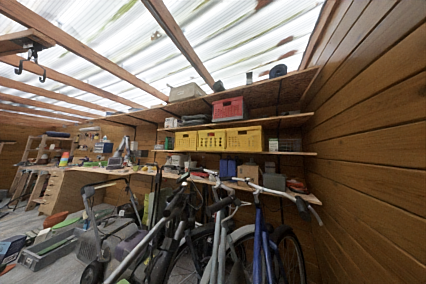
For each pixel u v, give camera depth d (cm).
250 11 84.8
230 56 122.3
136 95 202.3
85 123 386.0
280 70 93.9
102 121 244.0
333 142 68.1
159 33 99.5
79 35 111.3
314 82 94.2
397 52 40.5
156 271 61.5
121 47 117.3
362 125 49.3
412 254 40.4
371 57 47.8
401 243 42.2
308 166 110.3
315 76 93.0
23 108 293.2
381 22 46.6
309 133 104.5
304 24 97.0
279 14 89.2
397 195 40.2
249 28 97.2
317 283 114.6
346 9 65.5
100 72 156.5
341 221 67.9
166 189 205.2
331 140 70.0
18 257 172.7
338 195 67.1
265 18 91.9
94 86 181.0
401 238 41.8
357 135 51.7
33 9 99.5
